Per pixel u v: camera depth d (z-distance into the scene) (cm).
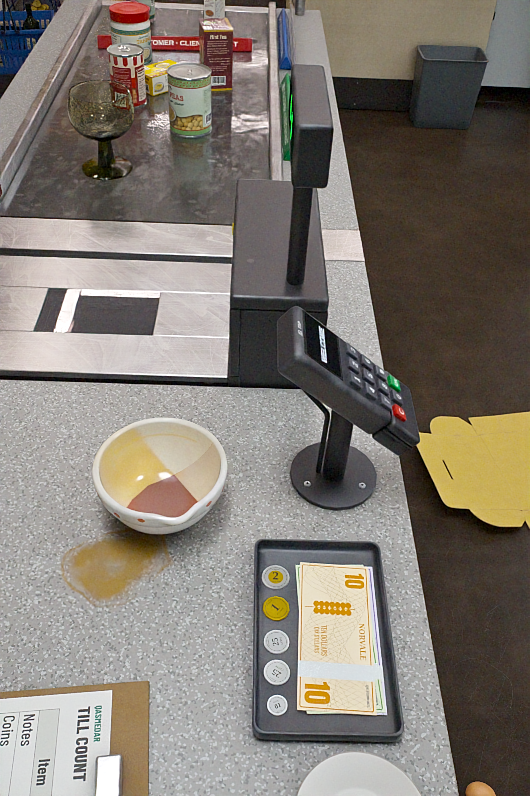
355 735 63.0
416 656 70.1
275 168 134.6
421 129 363.1
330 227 126.2
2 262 114.8
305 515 81.6
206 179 136.8
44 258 116.1
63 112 155.5
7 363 97.9
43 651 68.9
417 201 310.5
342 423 78.2
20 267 114.1
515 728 151.8
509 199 315.1
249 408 93.5
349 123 364.7
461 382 228.7
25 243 118.7
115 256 118.6
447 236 291.1
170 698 66.2
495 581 177.2
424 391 225.0
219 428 90.7
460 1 342.6
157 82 162.3
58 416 91.1
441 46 354.0
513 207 310.2
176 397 94.4
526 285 268.7
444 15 346.7
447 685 157.9
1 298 108.2
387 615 71.3
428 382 228.1
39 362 98.4
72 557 76.4
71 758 61.8
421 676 68.7
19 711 64.5
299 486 83.8
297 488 83.6
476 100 355.5
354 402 72.2
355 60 360.6
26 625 70.8
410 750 63.8
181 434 82.7
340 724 64.8
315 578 75.1
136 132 150.0
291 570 76.0
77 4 208.1
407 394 80.4
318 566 76.2
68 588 73.8
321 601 73.2
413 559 78.0
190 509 73.2
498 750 148.5
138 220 125.3
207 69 146.2
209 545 78.3
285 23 195.0
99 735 63.3
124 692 66.1
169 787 60.9
